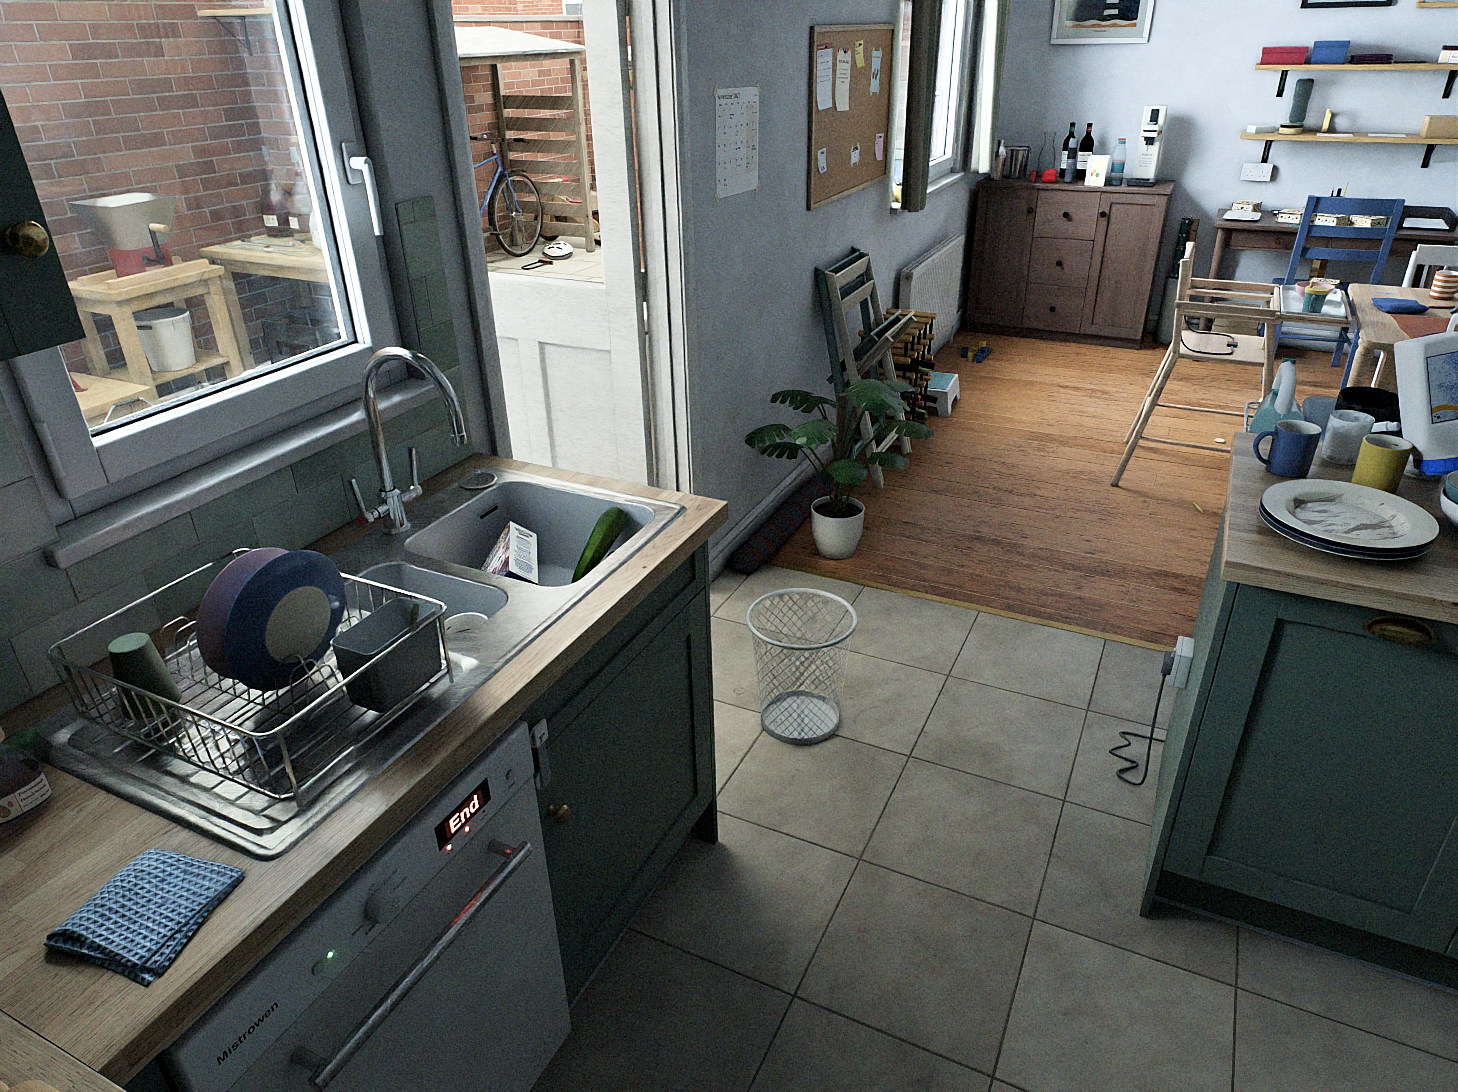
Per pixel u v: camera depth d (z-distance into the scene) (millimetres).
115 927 996
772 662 2963
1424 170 5024
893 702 2778
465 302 2003
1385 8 4814
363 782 1190
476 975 1444
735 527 3505
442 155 1865
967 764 2540
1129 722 2679
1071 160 5437
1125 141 5300
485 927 1440
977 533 3683
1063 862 2239
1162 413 4759
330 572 1334
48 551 1327
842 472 3199
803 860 2259
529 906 1545
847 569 3459
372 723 1262
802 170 3437
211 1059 1009
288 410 1682
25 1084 803
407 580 1694
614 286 2848
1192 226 5454
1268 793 1847
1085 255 5547
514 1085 1615
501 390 2141
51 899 1041
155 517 1441
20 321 954
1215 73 5237
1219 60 5204
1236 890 1963
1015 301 5833
